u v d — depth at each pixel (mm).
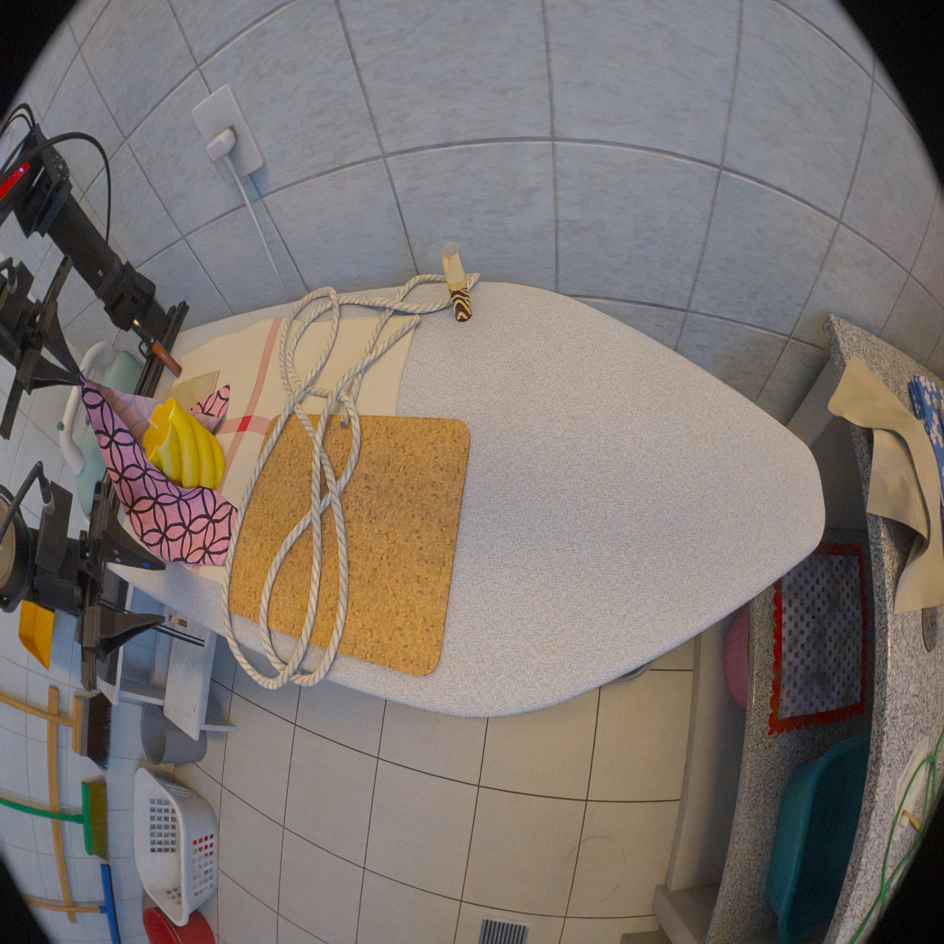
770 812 480
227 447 445
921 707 141
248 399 464
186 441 366
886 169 132
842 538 610
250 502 403
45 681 616
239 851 1032
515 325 412
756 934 369
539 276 497
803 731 513
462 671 309
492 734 1066
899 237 176
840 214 234
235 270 547
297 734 1164
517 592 321
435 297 449
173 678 1046
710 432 328
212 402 479
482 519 348
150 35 185
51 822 459
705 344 504
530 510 342
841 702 493
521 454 361
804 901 322
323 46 268
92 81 185
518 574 326
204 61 249
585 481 340
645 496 324
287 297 559
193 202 425
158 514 389
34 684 563
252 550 382
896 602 203
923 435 181
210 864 966
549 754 1013
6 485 512
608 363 374
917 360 273
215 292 591
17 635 521
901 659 182
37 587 179
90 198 360
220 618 369
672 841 828
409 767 1075
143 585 411
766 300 396
